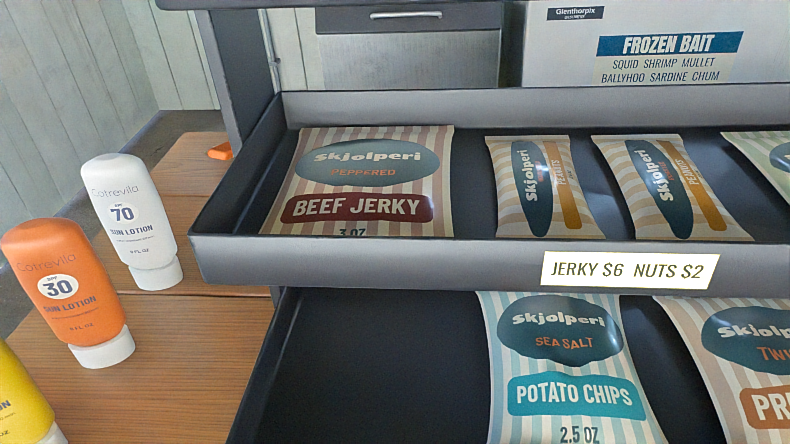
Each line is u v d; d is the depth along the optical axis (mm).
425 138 498
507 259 344
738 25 2005
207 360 552
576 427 423
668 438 453
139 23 2923
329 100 536
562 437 422
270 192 468
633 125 523
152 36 2959
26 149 2240
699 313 513
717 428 458
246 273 372
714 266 332
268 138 503
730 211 413
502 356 481
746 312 506
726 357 467
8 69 2150
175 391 524
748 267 331
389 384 509
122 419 503
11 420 425
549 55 2127
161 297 629
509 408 441
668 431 458
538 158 449
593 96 510
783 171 420
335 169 453
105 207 564
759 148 452
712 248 325
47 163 2351
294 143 536
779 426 419
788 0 1943
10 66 2160
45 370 554
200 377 535
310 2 309
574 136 517
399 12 1936
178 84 3113
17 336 593
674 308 532
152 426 495
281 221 409
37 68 2295
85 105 2584
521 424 430
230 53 430
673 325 548
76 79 2523
